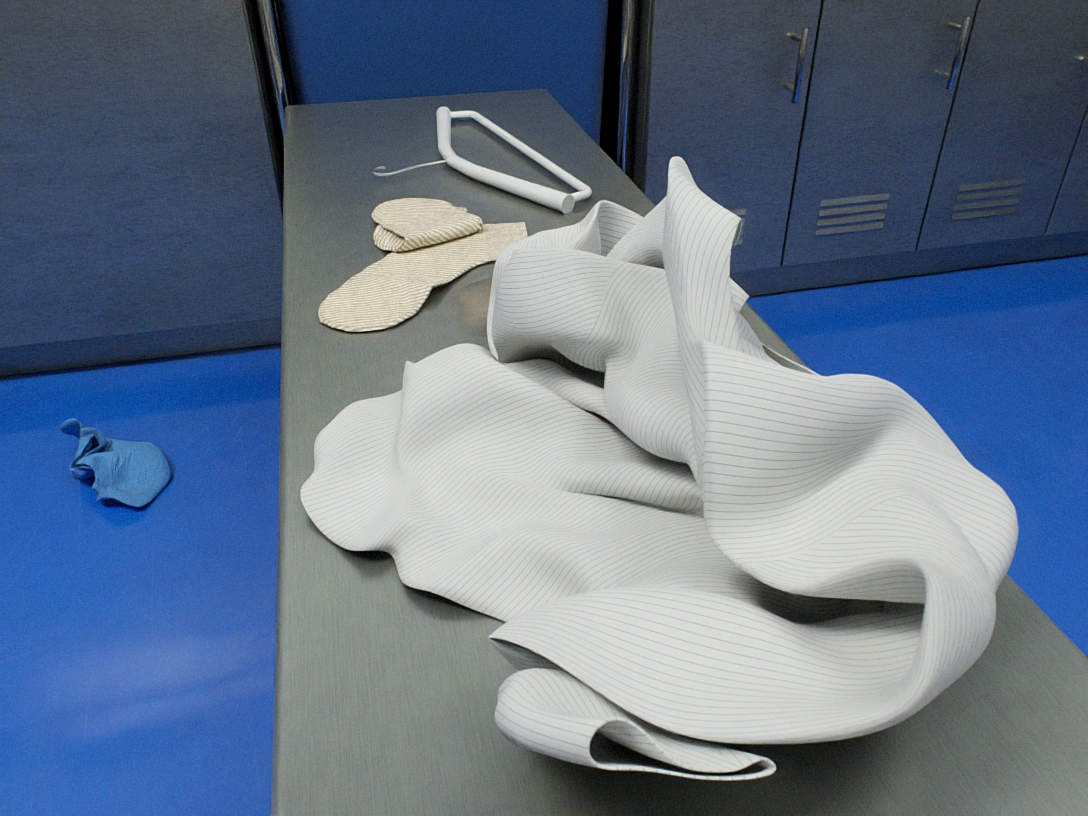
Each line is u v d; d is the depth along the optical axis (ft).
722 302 1.504
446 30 4.680
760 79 5.020
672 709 1.148
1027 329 5.584
